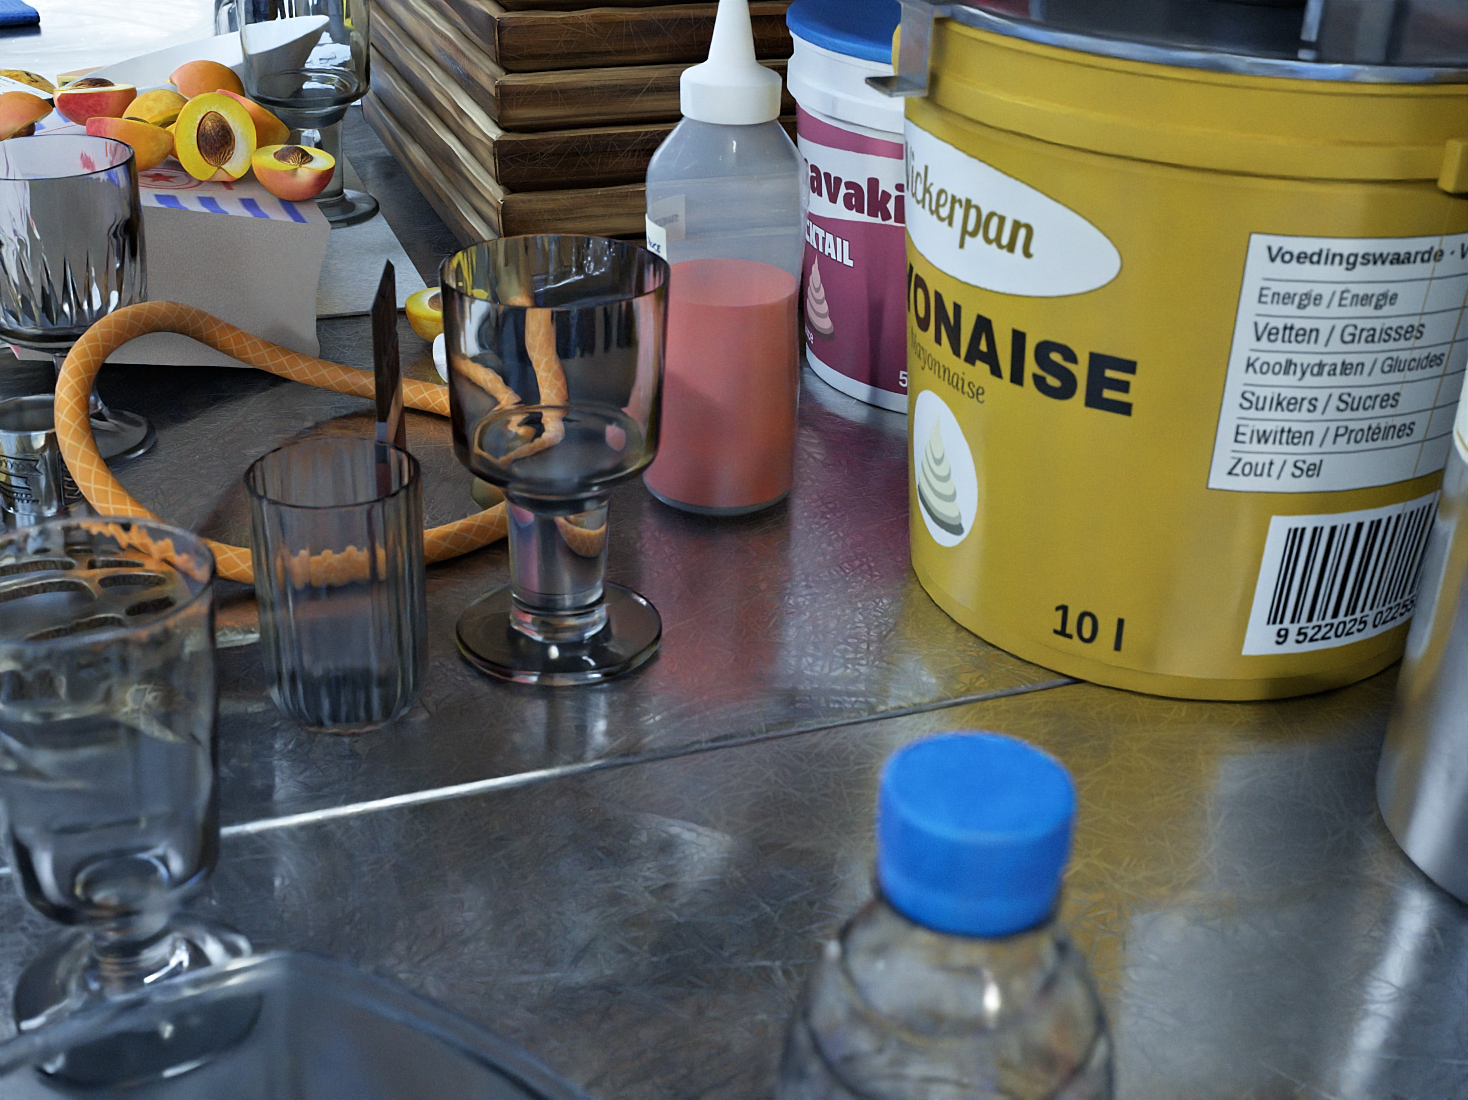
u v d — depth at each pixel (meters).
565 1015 0.583
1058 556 0.753
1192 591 0.737
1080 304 0.696
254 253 1.000
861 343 1.020
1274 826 0.687
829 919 0.630
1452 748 0.635
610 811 0.682
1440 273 0.673
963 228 0.726
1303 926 0.634
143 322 0.893
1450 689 0.633
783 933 0.623
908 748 0.324
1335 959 0.619
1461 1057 0.578
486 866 0.650
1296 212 0.651
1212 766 0.721
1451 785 0.638
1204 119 0.641
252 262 1.002
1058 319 0.705
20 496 0.852
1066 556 0.751
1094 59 0.647
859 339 1.020
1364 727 0.750
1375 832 0.685
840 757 0.719
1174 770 0.718
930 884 0.308
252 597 0.816
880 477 0.950
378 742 0.717
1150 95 0.644
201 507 0.893
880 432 1.001
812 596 0.834
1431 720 0.646
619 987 0.596
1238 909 0.642
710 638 0.798
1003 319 0.724
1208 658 0.752
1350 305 0.671
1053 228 0.689
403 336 1.106
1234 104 0.635
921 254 0.768
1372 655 0.776
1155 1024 0.588
